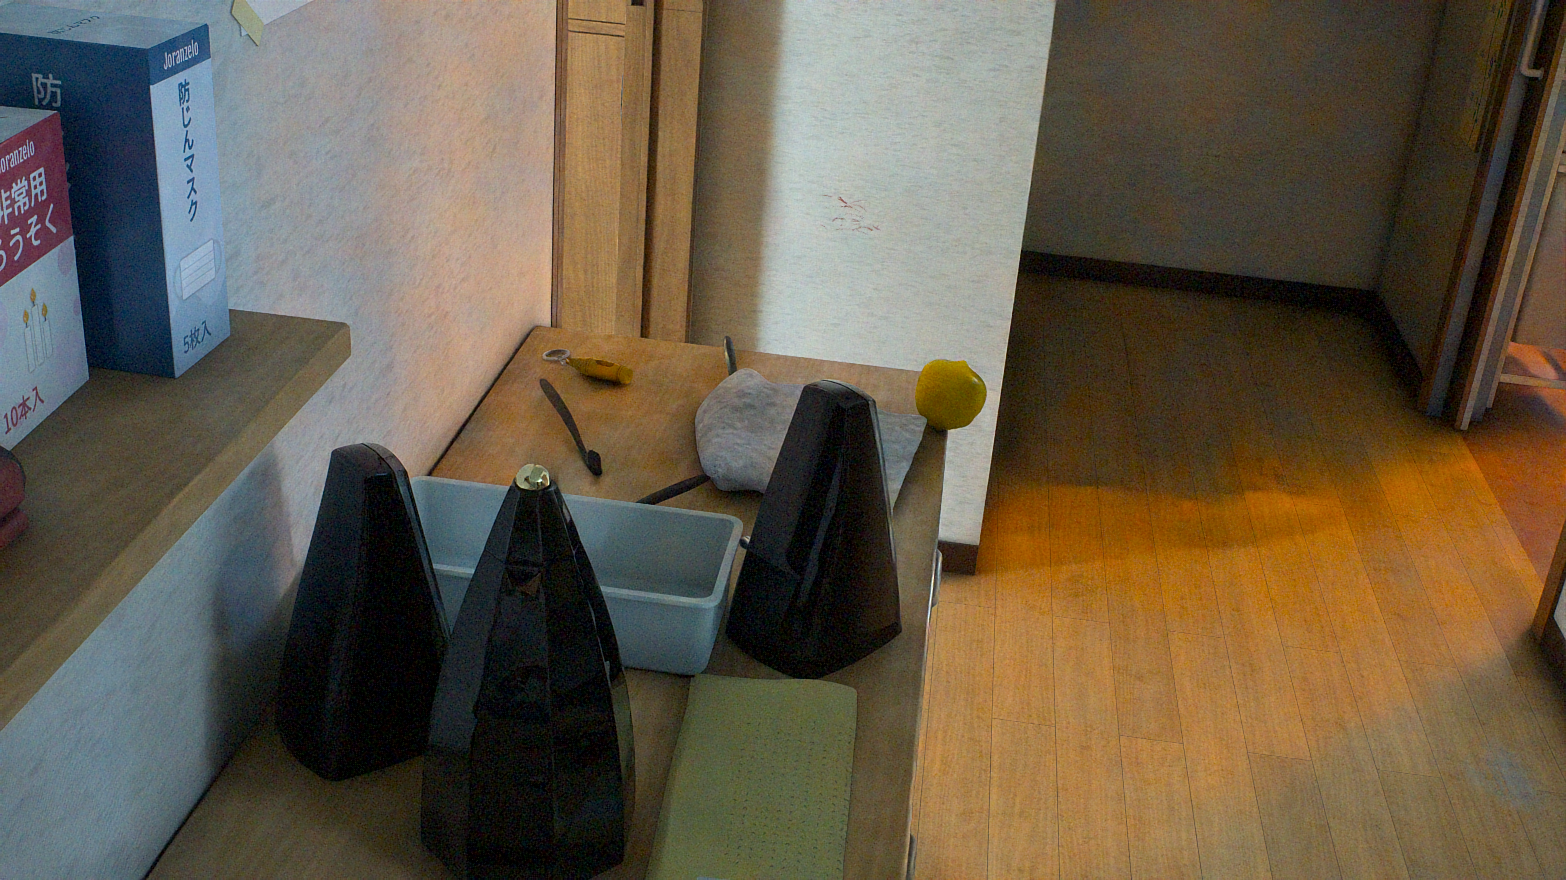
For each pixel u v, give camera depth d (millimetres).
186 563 1068
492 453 1616
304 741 1161
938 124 2920
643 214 2972
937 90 2895
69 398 725
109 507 643
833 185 2991
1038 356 4310
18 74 700
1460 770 2806
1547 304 4107
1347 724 2907
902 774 1209
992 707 2877
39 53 694
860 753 1228
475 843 1045
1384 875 2546
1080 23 4566
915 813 2603
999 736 2802
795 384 1709
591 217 3523
